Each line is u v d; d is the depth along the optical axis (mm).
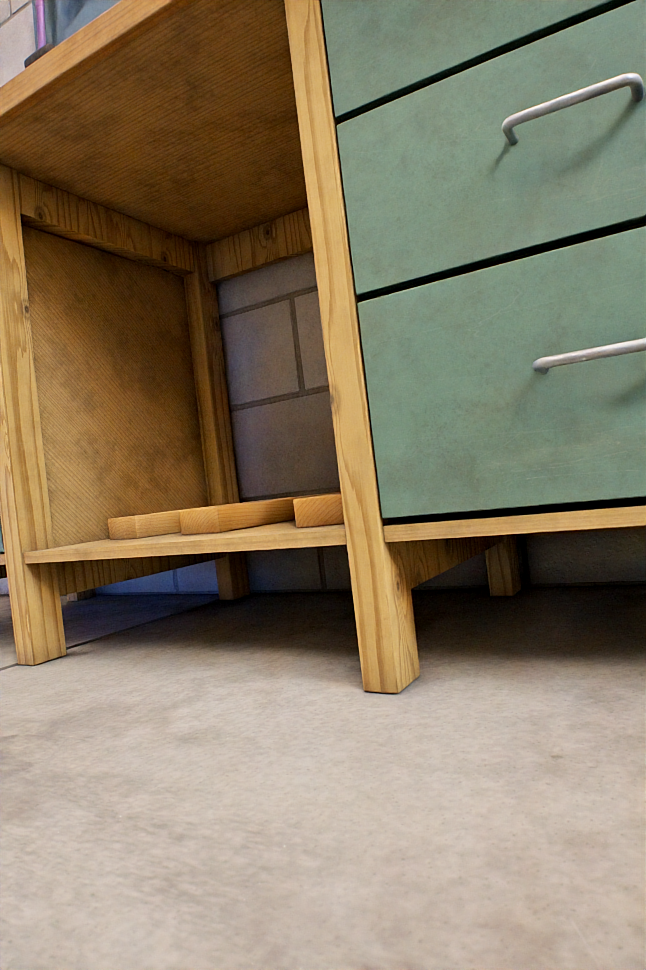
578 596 1071
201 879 384
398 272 658
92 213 1211
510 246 599
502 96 594
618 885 333
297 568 1457
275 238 1394
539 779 461
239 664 887
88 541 1172
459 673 735
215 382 1477
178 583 1645
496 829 403
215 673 854
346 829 425
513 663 747
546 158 578
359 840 409
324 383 1396
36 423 1055
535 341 593
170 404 1399
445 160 626
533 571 1190
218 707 711
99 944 332
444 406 641
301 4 698
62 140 1000
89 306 1228
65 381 1163
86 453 1189
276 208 1344
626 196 547
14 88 889
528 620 947
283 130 1051
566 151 569
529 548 1192
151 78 878
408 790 469
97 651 1071
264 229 1408
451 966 291
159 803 492
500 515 641
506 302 604
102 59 820
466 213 619
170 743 617
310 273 1398
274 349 1457
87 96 899
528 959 289
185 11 761
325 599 1334
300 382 1431
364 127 668
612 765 468
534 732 545
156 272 1400
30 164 1057
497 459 617
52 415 1132
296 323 1428
